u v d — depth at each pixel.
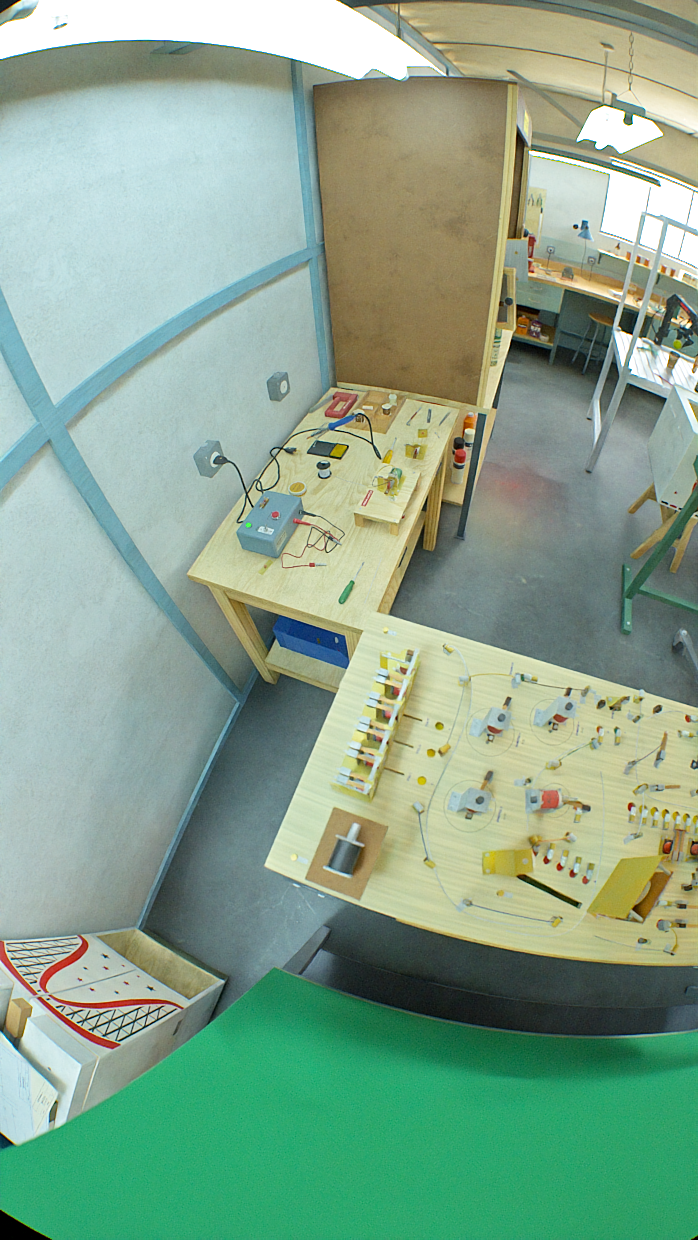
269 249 1.028
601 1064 0.418
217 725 1.731
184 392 0.989
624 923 0.509
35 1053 0.343
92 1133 0.089
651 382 1.953
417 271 1.243
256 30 0.210
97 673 0.979
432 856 0.607
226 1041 0.354
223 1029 0.384
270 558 1.240
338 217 1.124
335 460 1.472
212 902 1.423
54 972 0.633
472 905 0.559
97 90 0.232
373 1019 0.590
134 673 1.134
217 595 1.339
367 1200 0.103
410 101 0.666
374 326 1.499
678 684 1.854
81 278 0.540
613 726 0.702
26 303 0.459
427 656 0.796
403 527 1.288
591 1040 0.551
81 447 0.741
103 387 0.717
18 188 0.285
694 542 2.367
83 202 0.429
